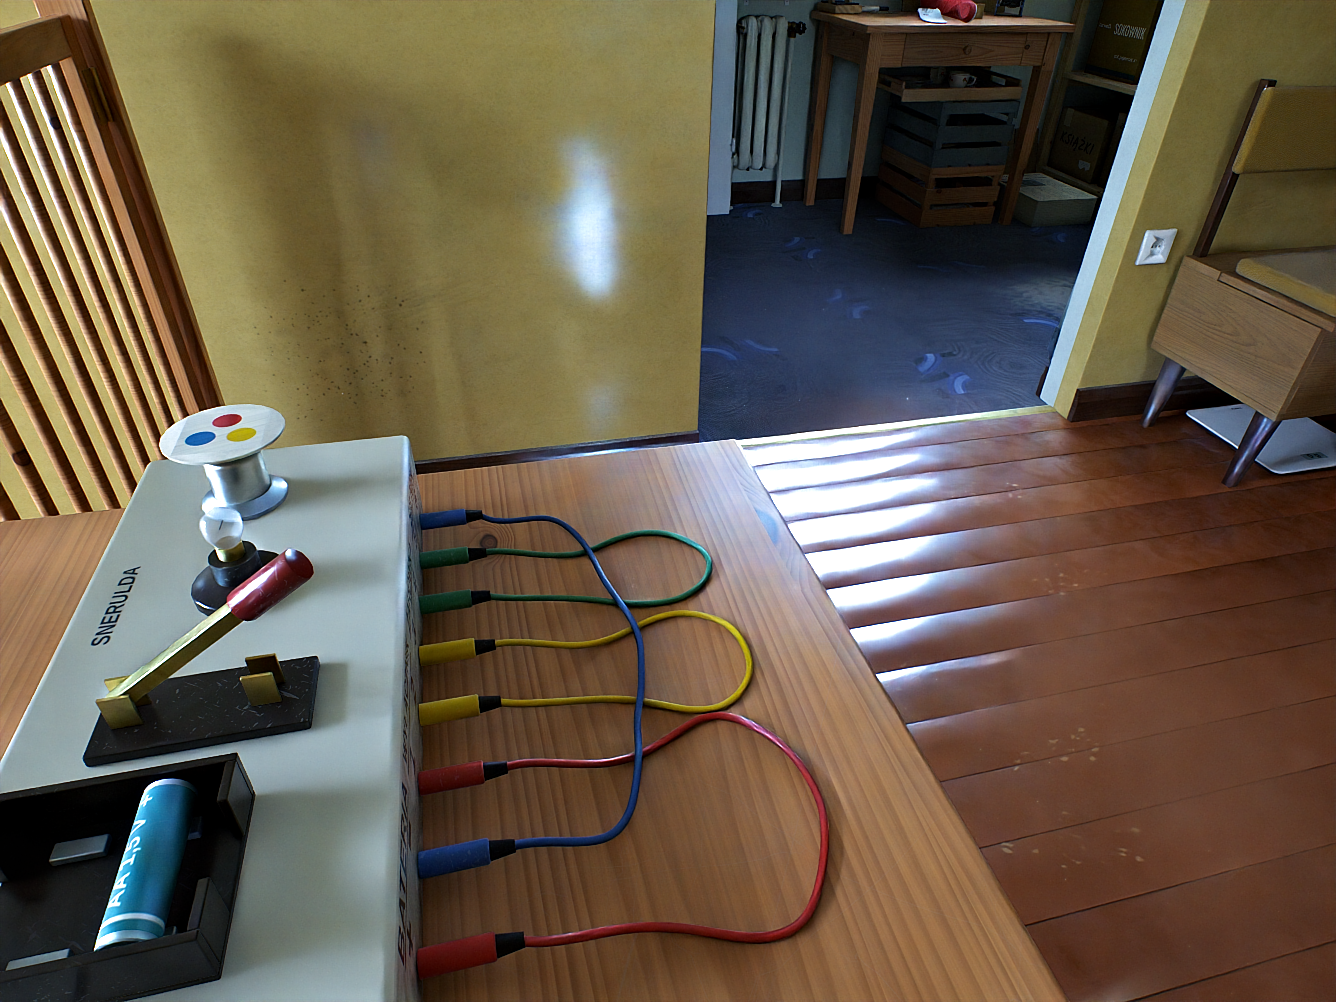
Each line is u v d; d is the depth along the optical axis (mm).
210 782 253
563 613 411
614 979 270
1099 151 3551
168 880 224
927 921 288
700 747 346
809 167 3588
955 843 313
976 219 3491
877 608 1532
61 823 247
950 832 317
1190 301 1908
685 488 503
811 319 2632
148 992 214
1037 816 1182
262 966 222
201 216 1381
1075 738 1297
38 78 1007
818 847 310
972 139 3281
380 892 239
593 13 1353
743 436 2028
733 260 3068
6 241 1332
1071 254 3215
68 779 267
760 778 335
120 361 1154
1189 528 1760
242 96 1299
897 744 350
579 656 387
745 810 322
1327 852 1146
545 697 367
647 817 319
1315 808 1203
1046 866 1119
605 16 1360
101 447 1560
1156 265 1928
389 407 1657
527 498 490
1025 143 3317
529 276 1576
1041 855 1132
